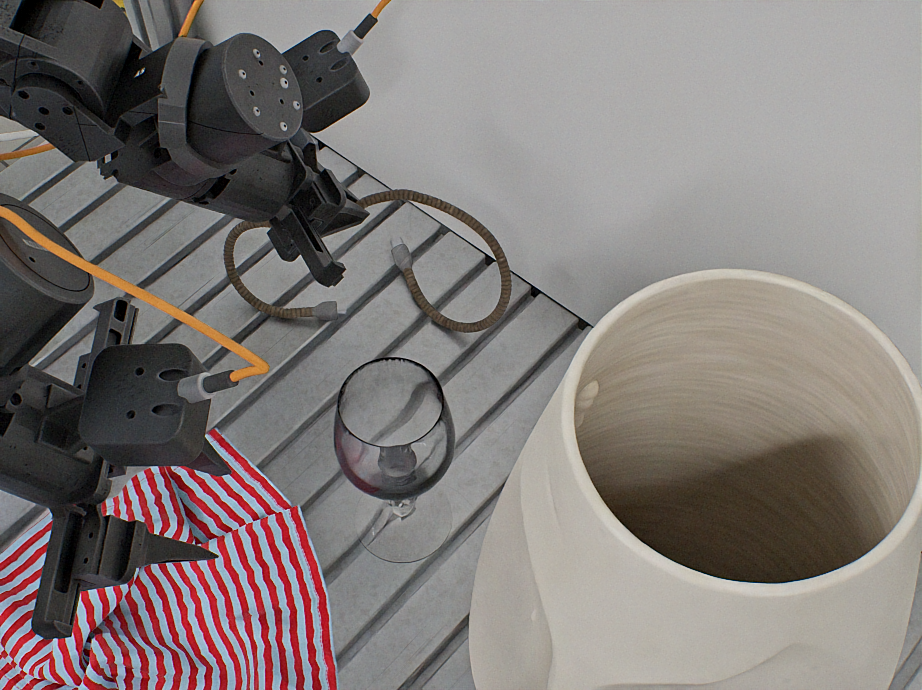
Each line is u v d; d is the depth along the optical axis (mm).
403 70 871
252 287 944
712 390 620
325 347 913
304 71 737
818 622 450
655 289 502
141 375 526
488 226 931
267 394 891
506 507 611
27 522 848
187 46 666
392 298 937
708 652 460
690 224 763
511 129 828
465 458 861
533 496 503
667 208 768
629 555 446
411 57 854
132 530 574
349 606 801
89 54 652
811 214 683
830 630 457
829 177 655
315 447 866
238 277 924
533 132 813
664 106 708
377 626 806
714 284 510
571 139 789
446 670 777
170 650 766
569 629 498
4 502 843
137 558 571
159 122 667
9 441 537
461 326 907
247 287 944
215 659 779
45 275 496
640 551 442
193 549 628
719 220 741
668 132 721
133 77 691
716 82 667
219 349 915
